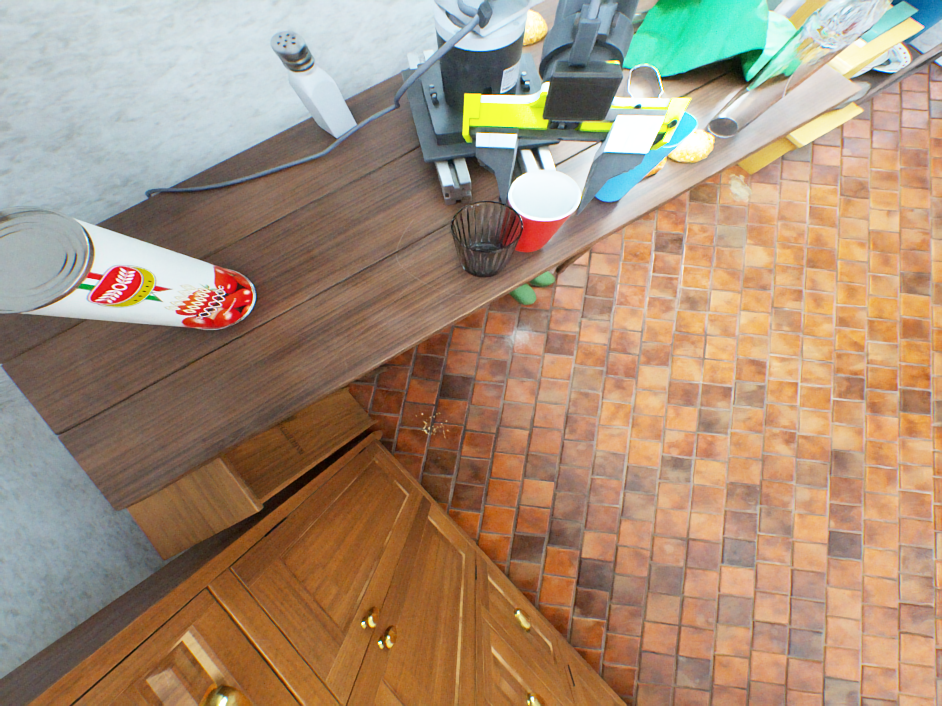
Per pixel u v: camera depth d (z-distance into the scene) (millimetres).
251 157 342
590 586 996
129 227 331
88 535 565
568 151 340
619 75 126
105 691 255
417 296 318
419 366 1103
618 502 1033
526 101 189
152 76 287
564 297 1135
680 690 954
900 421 1064
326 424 803
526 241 286
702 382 1091
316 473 706
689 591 992
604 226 327
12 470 556
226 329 315
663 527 1021
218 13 272
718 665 961
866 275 1137
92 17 238
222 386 306
